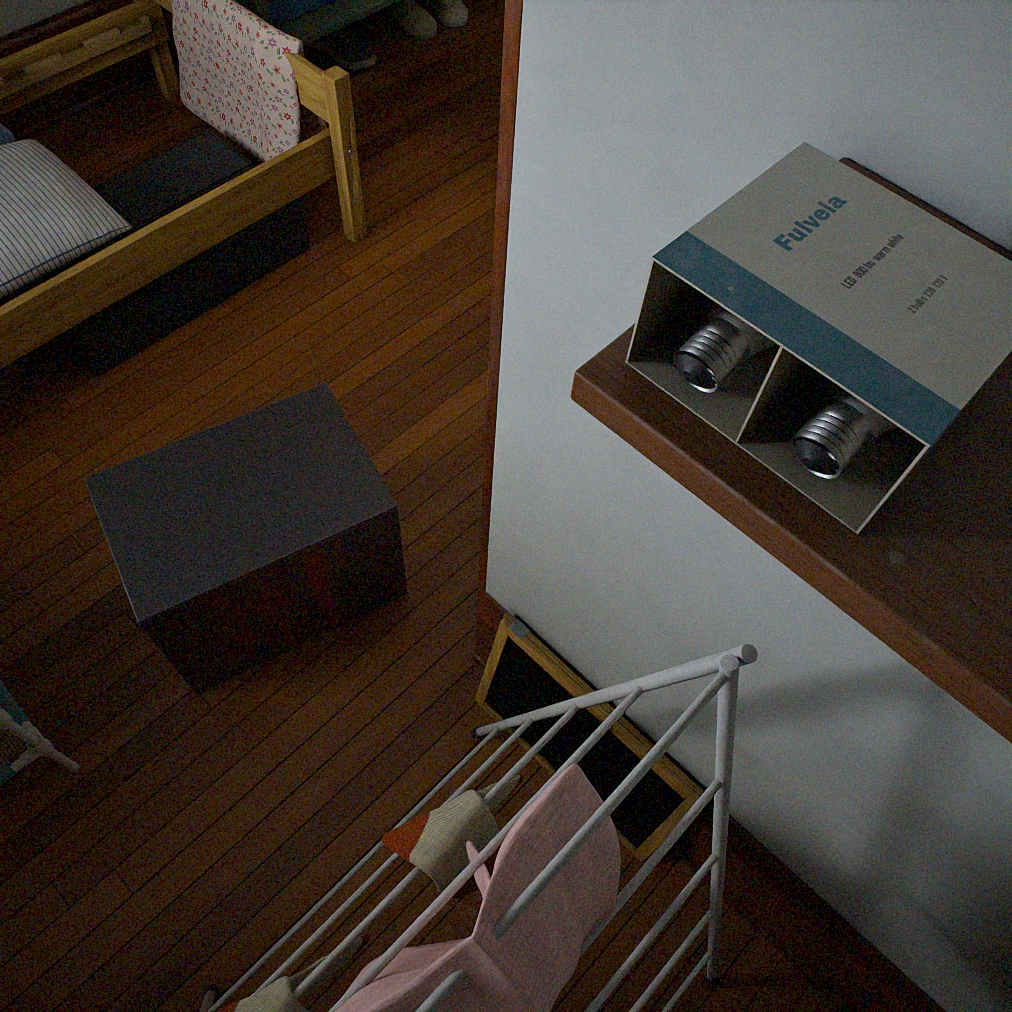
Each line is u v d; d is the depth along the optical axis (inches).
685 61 21.21
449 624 67.18
